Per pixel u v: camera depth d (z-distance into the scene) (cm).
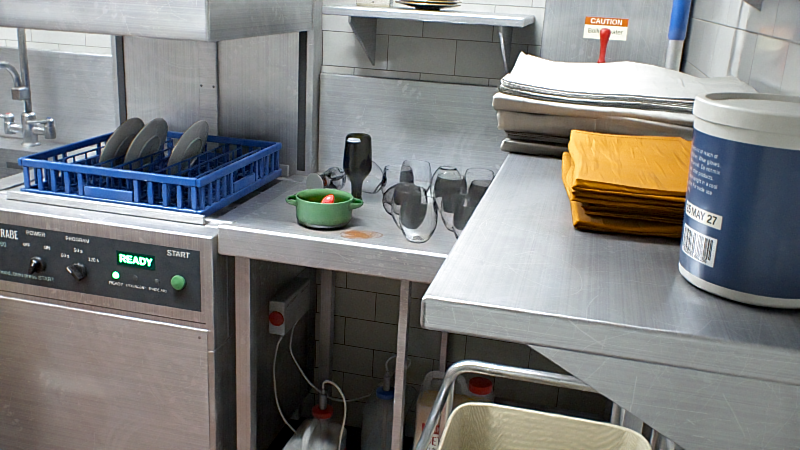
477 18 187.4
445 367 242.5
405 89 224.2
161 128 211.8
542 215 65.6
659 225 61.6
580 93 92.5
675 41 125.3
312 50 223.2
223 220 186.0
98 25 167.5
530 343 46.1
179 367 186.5
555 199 70.9
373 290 247.9
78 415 198.6
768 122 44.5
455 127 223.6
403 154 229.7
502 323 46.2
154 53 235.7
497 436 137.5
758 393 49.2
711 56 149.3
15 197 194.2
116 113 244.6
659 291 49.9
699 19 174.3
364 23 212.0
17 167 247.1
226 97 233.8
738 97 53.0
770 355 42.8
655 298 48.7
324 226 181.2
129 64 238.8
